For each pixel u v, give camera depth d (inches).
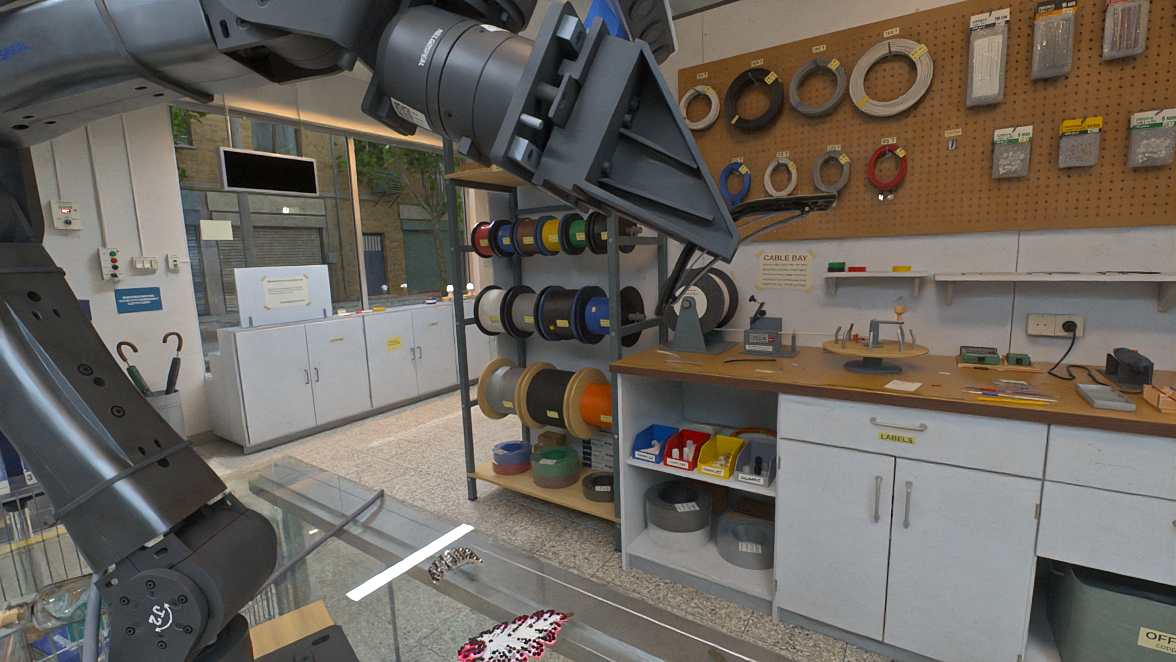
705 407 92.71
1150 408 46.18
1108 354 57.74
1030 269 65.17
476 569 20.77
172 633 11.04
